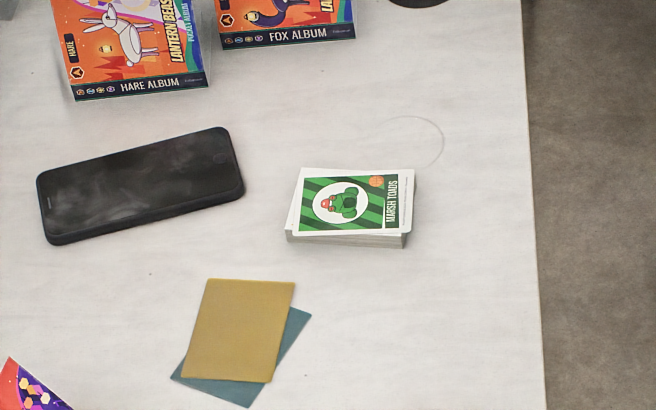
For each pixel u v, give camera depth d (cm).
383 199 138.5
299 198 139.7
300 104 148.1
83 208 142.8
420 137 144.0
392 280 135.6
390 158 143.1
